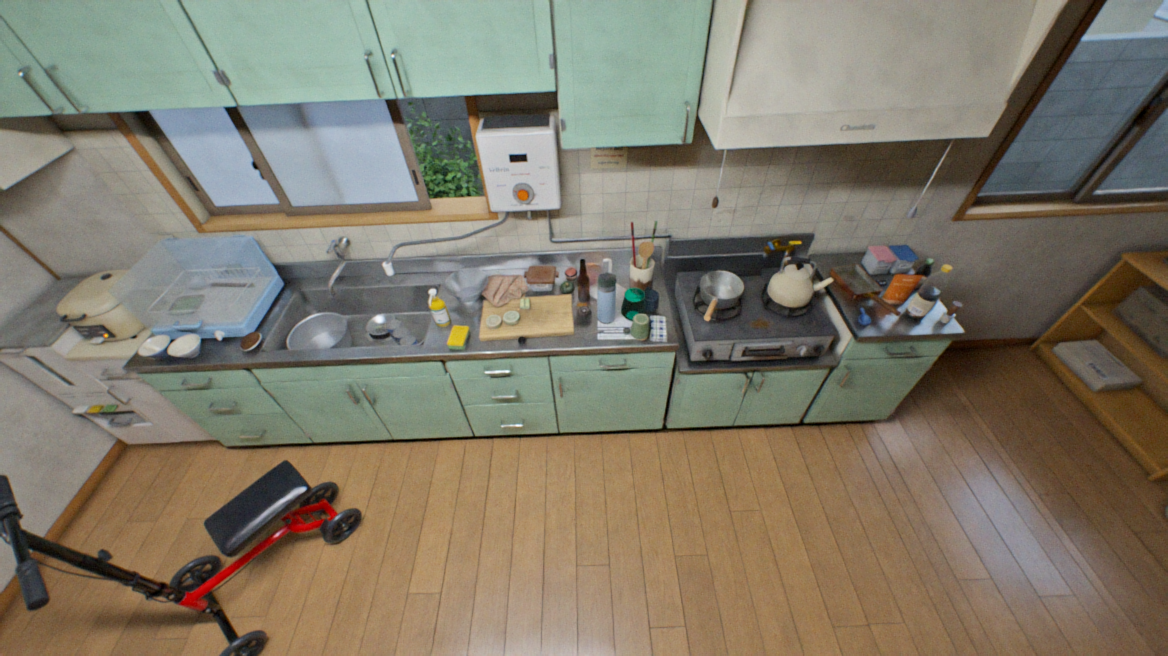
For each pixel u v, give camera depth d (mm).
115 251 2240
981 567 2059
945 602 1971
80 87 1365
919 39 1184
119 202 2048
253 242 2111
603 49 1325
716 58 1283
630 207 2122
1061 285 2564
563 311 2083
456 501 2362
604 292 1888
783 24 1167
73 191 2004
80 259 2270
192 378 2076
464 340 1973
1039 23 1148
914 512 2236
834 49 1192
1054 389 2694
